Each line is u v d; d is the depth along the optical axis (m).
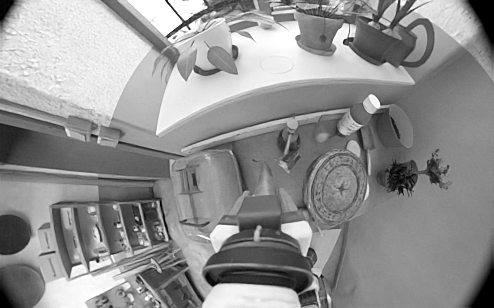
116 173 0.736
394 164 0.124
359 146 0.256
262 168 0.233
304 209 0.270
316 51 0.154
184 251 1.360
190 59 0.133
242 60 0.231
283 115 0.328
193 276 1.233
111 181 0.901
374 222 0.321
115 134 0.179
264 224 0.068
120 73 0.137
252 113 0.301
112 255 0.461
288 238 0.055
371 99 0.106
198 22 0.074
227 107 0.257
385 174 0.155
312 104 0.267
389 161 0.182
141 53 0.185
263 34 0.233
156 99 0.301
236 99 0.236
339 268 0.546
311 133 0.330
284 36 0.205
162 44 0.243
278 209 0.070
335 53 0.146
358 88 0.157
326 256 0.333
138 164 1.080
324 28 0.077
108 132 0.155
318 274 0.205
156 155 0.452
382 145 0.205
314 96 0.228
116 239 0.668
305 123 0.330
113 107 0.143
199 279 1.184
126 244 0.679
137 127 0.231
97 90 0.086
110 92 0.124
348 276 0.341
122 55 0.118
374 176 0.213
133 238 0.967
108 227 0.637
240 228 0.071
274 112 0.307
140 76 0.213
